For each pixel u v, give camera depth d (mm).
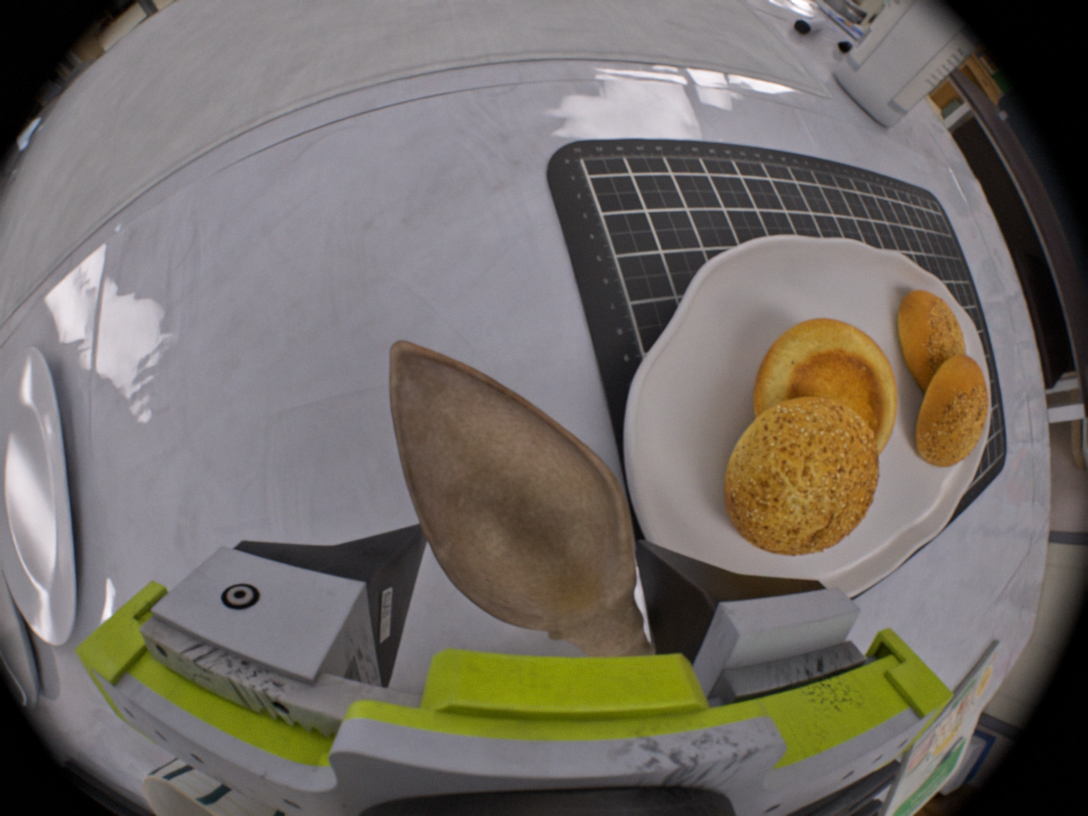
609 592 113
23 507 142
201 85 198
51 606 132
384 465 178
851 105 233
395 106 197
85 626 147
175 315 179
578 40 212
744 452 141
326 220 189
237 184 189
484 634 172
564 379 186
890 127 236
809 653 66
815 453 120
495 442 136
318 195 190
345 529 174
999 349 217
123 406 171
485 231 191
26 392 151
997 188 580
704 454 174
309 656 50
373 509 175
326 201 190
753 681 61
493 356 185
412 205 191
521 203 194
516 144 199
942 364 154
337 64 201
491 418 132
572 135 201
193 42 208
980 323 212
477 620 172
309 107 197
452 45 206
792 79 225
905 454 182
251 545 79
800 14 259
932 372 166
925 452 167
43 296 170
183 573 164
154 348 176
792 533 132
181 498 169
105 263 178
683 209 196
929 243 214
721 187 200
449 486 133
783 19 249
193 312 180
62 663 135
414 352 119
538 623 114
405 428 121
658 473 171
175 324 178
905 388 186
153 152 189
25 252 171
